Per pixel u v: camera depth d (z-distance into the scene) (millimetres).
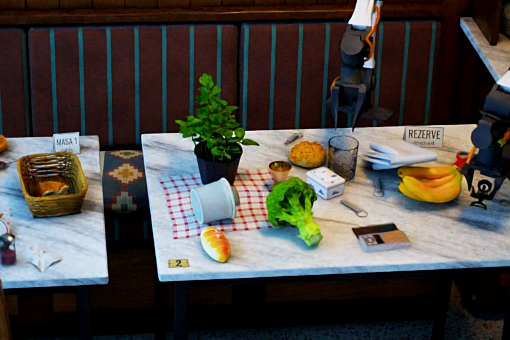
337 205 3524
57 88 4168
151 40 4143
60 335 4220
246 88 4253
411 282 4236
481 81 4161
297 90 4279
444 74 4430
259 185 3595
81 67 4149
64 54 4124
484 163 3399
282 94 4278
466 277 4392
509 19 4146
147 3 4166
